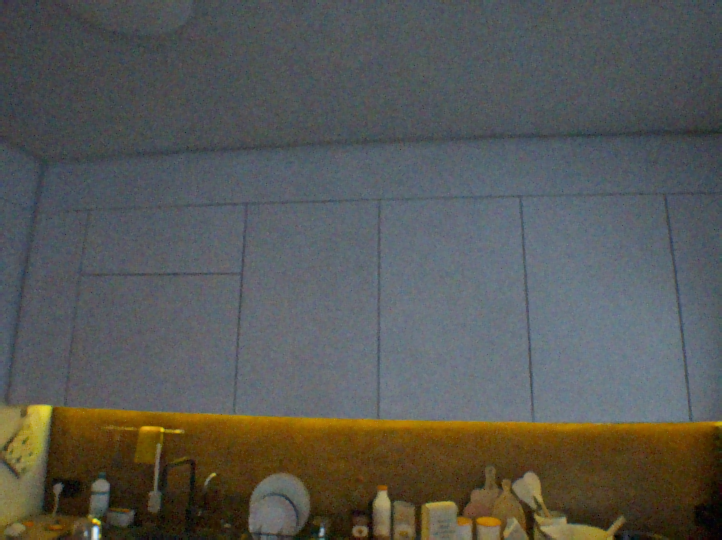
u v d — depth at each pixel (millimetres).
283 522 1843
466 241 1918
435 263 1915
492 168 1971
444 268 1906
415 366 1840
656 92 1624
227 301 1988
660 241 1823
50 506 2193
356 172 2041
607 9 1246
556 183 1925
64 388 1996
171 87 1653
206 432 2179
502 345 1817
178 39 1401
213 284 2011
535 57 1464
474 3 1247
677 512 1871
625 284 1807
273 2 1254
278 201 2056
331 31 1368
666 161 1888
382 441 2077
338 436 2104
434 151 2018
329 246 1984
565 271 1845
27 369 2037
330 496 2055
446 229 1938
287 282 1973
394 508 1930
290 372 1894
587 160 1929
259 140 2055
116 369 1985
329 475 2074
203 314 1989
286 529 1828
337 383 1863
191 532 1990
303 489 1946
